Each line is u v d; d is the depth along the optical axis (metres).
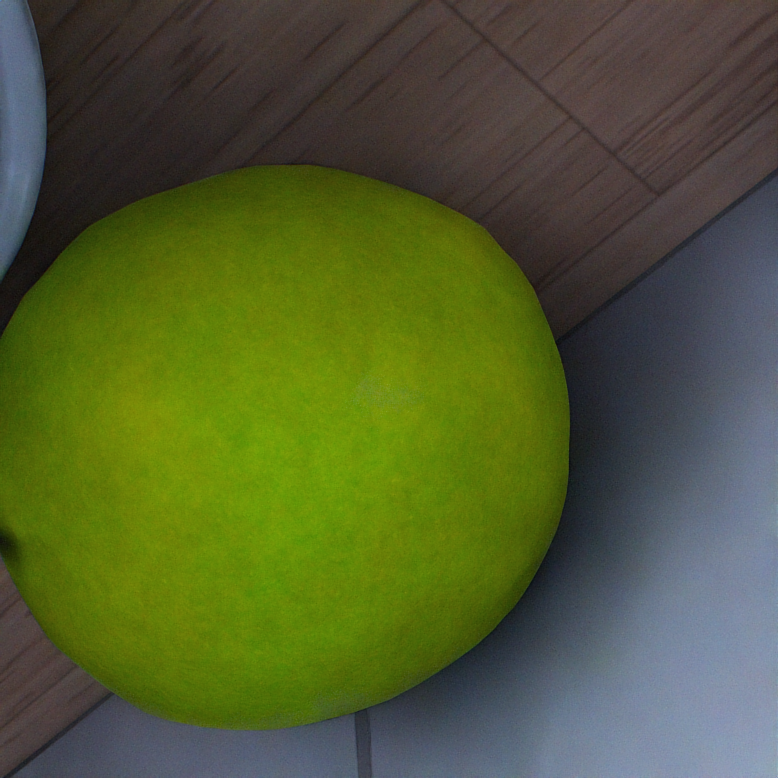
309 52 0.231
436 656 0.228
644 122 0.243
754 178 0.251
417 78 0.235
